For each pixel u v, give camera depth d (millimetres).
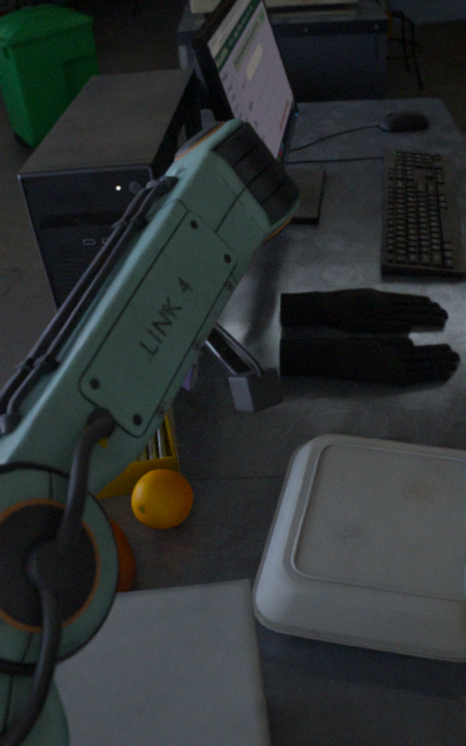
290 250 1176
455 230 1164
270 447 857
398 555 633
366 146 1461
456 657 591
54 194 812
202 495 811
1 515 210
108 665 426
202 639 439
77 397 253
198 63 920
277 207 340
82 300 284
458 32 5385
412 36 4224
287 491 731
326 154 1444
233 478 828
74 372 254
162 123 867
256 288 1102
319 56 2340
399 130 1506
